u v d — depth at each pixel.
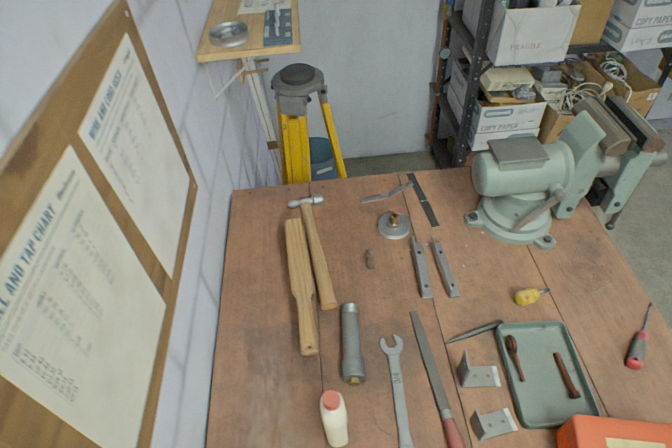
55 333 0.362
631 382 0.747
